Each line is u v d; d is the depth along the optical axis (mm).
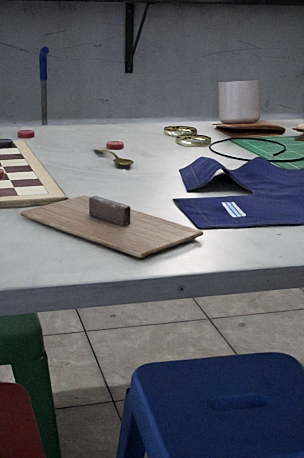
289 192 989
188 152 1240
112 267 734
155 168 1128
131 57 2719
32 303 684
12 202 910
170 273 723
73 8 2657
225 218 887
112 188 1013
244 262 756
